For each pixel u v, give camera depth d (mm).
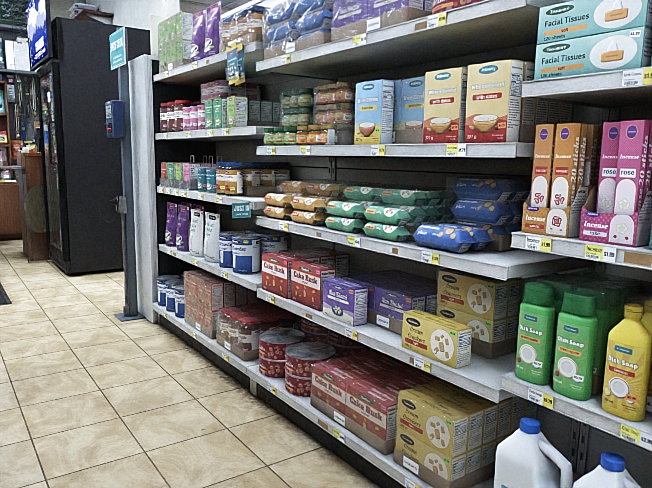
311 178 2593
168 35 2967
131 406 2243
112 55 3312
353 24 1697
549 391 1227
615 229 1086
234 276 2478
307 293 2034
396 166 2114
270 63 2080
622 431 1088
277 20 2070
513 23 1362
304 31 1941
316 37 1861
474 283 1562
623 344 1088
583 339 1160
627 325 1087
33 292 4049
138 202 3395
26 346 2918
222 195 2567
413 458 1557
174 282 3145
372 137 1657
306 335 2329
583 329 1158
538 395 1237
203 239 2872
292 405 2044
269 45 2197
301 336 2281
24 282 4356
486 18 1318
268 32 2120
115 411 2197
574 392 1184
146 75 3124
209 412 2202
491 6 1263
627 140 1063
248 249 2464
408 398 1557
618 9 1048
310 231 1946
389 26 1538
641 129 1041
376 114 1634
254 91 2821
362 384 1791
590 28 1095
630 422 1087
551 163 1200
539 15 1183
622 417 1102
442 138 1431
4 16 6271
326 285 1915
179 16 2825
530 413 1624
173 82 3196
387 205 1740
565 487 1207
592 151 1200
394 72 2084
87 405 2246
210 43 2550
